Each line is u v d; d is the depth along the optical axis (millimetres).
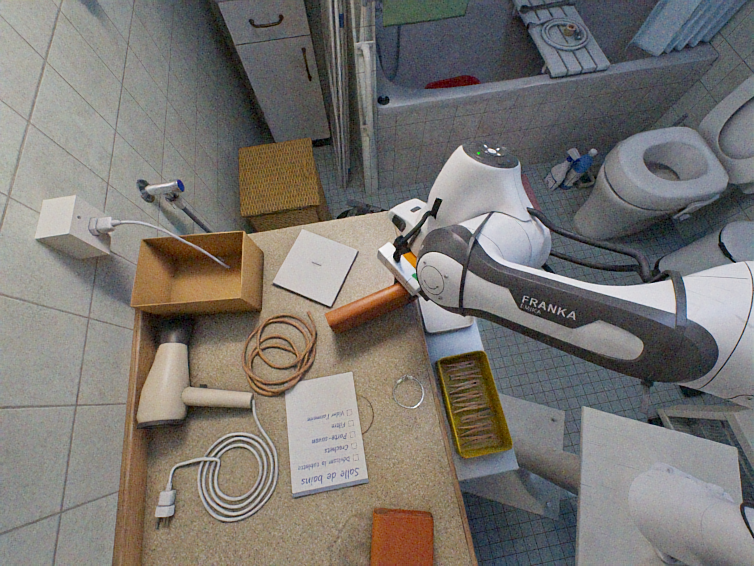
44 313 463
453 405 650
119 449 550
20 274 439
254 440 601
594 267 339
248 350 661
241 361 653
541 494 1317
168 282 695
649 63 1411
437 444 593
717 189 1238
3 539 370
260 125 2023
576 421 1422
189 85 1083
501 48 1803
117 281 612
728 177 1251
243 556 539
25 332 433
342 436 597
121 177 673
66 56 584
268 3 1227
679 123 1562
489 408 647
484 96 1386
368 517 555
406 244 516
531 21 1474
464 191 357
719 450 674
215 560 538
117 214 642
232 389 635
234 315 688
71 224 476
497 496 1317
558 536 1277
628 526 631
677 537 553
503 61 1872
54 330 473
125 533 517
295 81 1535
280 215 1196
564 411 1426
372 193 1851
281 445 598
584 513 640
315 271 707
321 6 1398
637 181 1259
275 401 625
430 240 326
